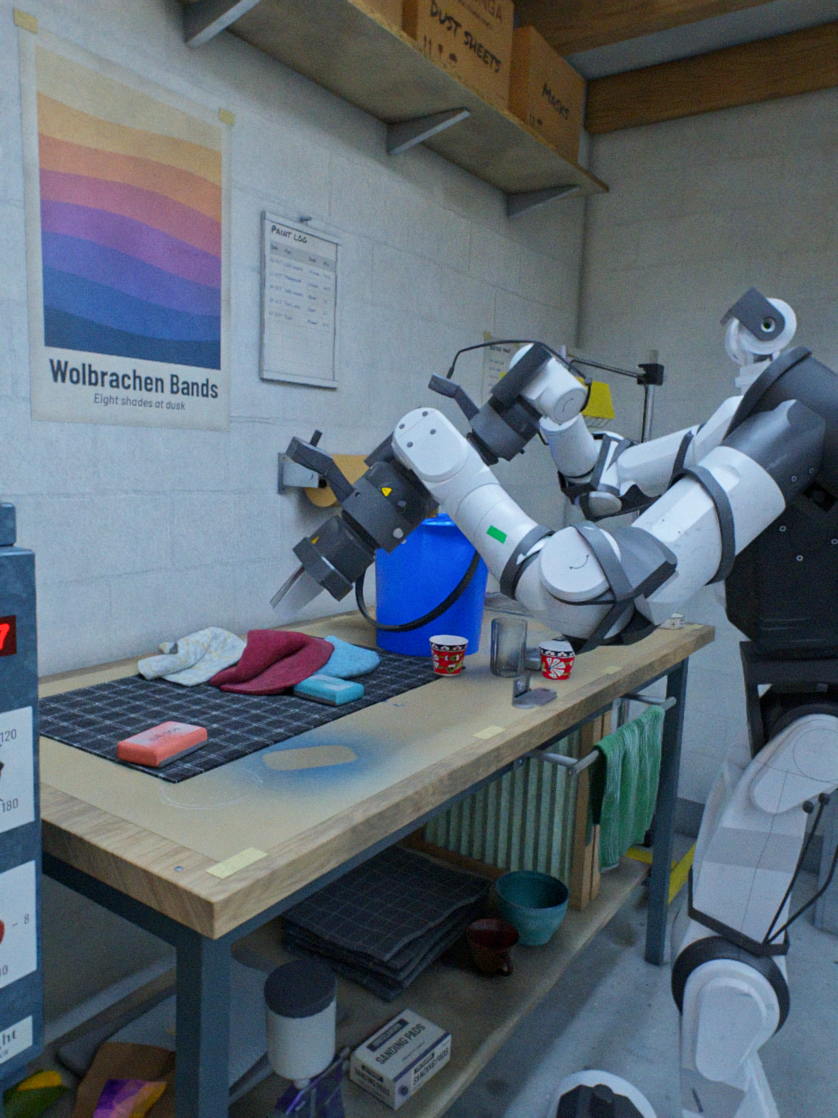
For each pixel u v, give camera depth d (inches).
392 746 44.58
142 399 59.09
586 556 30.41
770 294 102.51
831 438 30.58
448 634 63.33
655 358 95.06
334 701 50.09
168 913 30.50
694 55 102.55
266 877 31.05
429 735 46.54
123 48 55.06
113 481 57.95
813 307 99.98
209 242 62.40
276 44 63.26
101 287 55.52
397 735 46.32
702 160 105.60
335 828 34.81
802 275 100.34
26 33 49.81
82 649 57.46
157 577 61.96
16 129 49.94
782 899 41.53
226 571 67.55
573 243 112.58
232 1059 54.34
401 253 81.79
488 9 72.24
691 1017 41.98
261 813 35.90
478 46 71.69
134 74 55.85
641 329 111.89
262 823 34.97
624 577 29.70
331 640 60.65
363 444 80.27
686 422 109.64
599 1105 54.61
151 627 62.04
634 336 112.52
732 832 40.85
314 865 33.35
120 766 40.42
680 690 80.98
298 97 68.26
